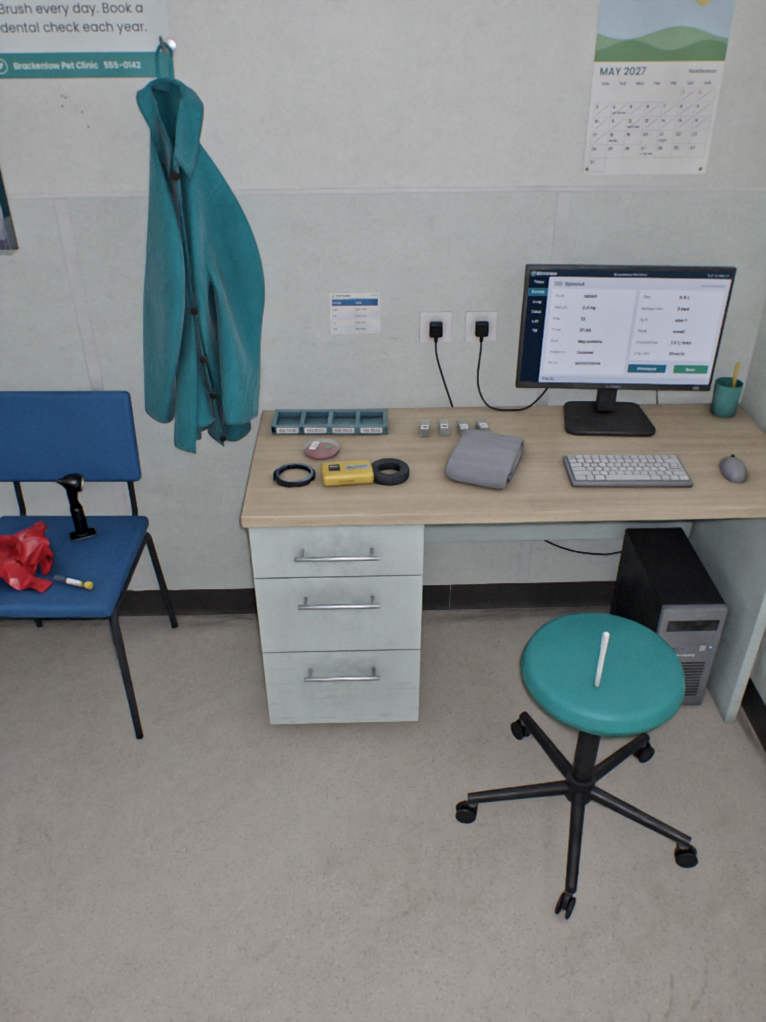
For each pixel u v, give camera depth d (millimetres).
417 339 2238
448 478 1997
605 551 2639
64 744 2275
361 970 1759
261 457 2086
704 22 1843
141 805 2109
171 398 2162
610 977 1741
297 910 1873
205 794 2137
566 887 1818
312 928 1837
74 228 2055
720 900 1884
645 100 1929
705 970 1751
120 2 1794
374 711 2235
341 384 2304
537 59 1881
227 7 1809
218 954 1788
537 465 2046
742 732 2298
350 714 2239
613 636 1859
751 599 2149
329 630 2076
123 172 1989
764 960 1766
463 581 2688
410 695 2206
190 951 1794
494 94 1918
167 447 2396
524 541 2607
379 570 1979
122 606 2705
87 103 1904
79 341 2215
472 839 2024
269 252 2102
